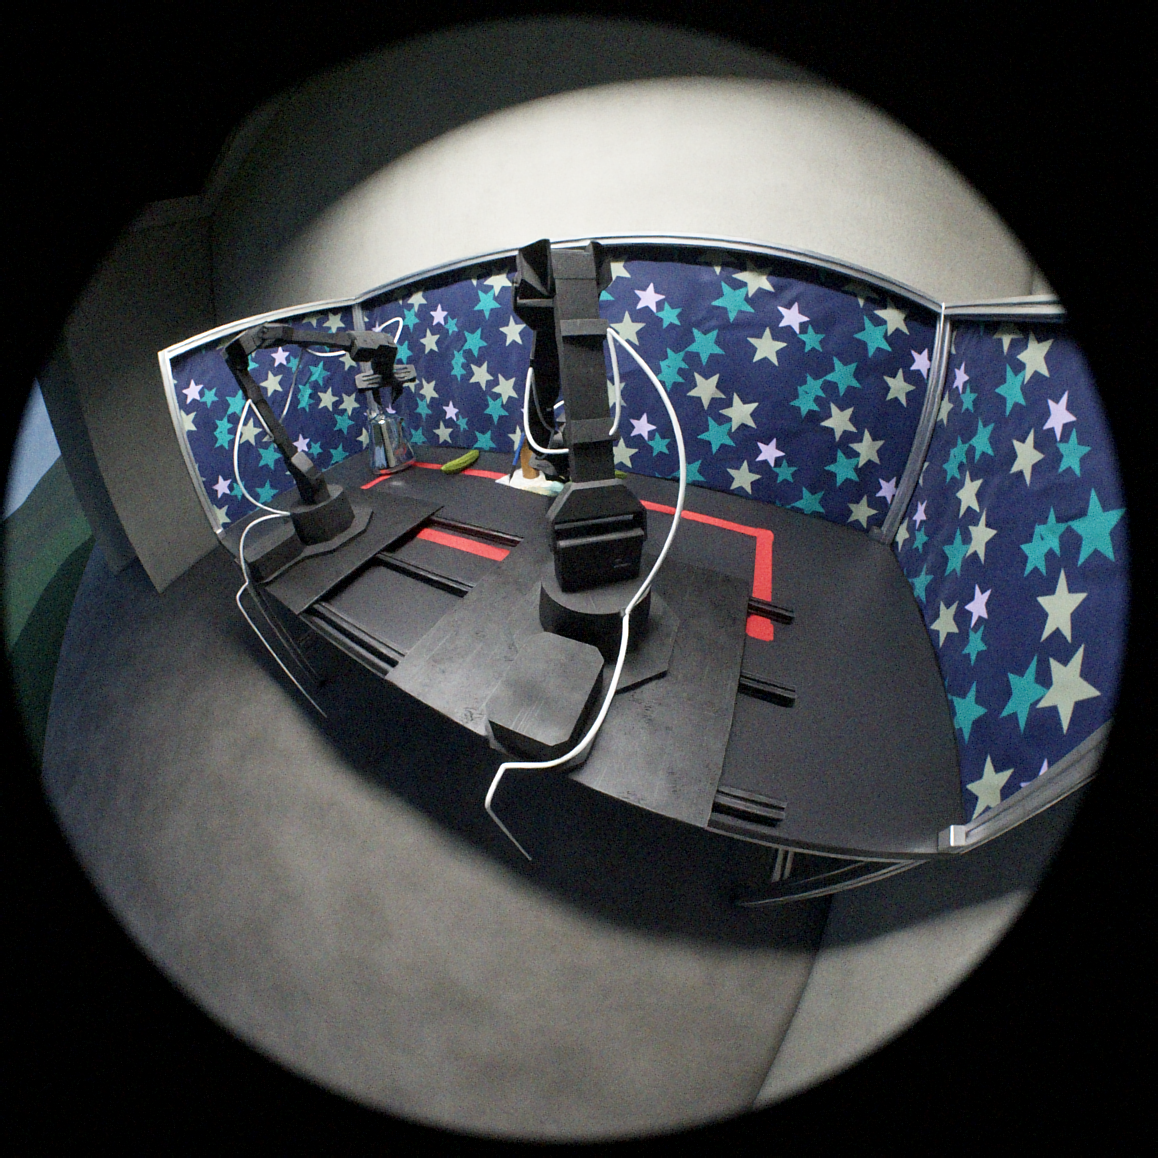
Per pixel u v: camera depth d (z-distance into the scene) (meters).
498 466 0.962
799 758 0.310
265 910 0.491
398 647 0.427
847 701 0.356
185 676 1.140
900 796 0.240
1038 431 0.142
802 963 0.419
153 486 1.440
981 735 0.214
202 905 0.383
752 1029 0.288
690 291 0.582
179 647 1.283
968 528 0.344
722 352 0.635
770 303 0.522
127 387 0.916
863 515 0.670
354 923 0.562
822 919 0.513
